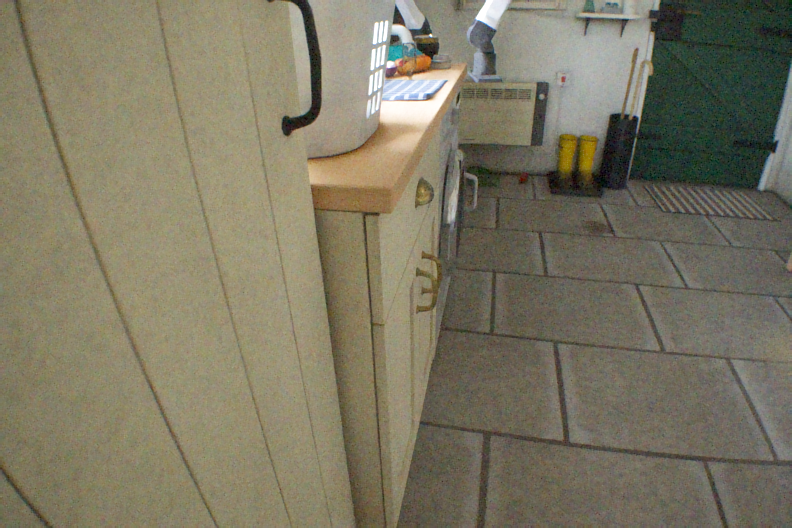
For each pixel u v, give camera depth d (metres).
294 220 0.504
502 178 3.123
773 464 1.102
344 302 0.643
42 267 0.211
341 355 0.699
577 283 1.944
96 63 0.229
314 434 0.628
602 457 1.191
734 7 2.325
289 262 0.501
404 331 0.884
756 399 1.308
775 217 2.425
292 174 0.489
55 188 0.214
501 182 3.056
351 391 0.735
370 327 0.658
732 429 1.221
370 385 0.717
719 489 1.063
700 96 2.645
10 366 0.196
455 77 1.305
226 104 0.357
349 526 0.867
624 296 1.842
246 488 0.440
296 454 0.567
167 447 0.317
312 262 0.568
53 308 0.219
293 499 0.567
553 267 2.068
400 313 0.777
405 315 0.880
